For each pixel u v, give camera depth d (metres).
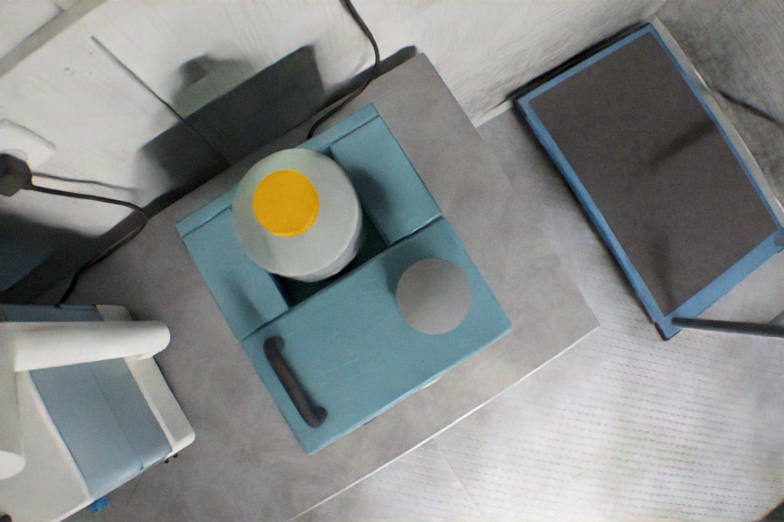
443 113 0.769
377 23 0.683
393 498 1.396
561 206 1.486
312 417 0.481
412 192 0.552
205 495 0.707
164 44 0.480
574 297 0.740
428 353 0.534
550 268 0.744
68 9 0.364
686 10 1.342
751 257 1.310
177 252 0.745
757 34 1.161
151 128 0.597
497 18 0.885
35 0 0.338
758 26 1.143
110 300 0.737
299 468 0.713
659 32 1.490
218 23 0.501
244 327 0.536
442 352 0.534
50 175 0.546
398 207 0.550
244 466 0.712
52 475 0.423
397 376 0.531
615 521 1.387
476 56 1.003
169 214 0.752
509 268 0.744
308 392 0.529
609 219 1.318
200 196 0.755
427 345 0.535
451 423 0.721
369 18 0.660
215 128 0.691
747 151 1.421
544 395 1.428
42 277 0.754
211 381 0.725
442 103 0.771
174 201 0.818
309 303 0.539
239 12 0.504
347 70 0.761
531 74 1.342
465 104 1.263
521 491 1.398
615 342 1.444
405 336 0.536
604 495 1.396
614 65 1.365
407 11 0.697
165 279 0.741
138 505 0.704
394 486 1.399
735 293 1.459
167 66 0.513
